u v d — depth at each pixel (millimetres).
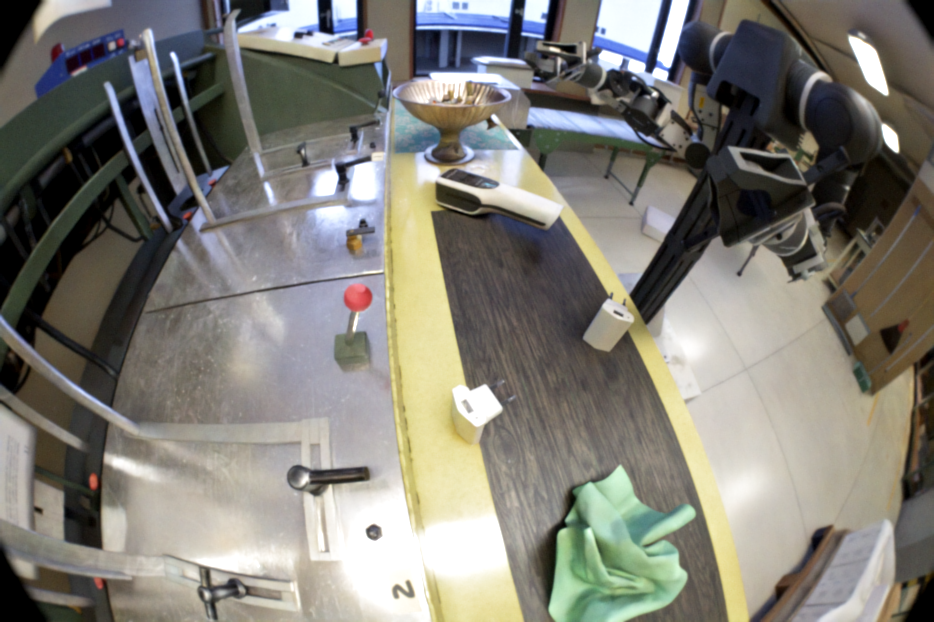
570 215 545
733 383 1206
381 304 311
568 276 442
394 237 467
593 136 1585
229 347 259
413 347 352
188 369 235
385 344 283
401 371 332
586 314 401
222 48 395
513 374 339
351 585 152
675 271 536
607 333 339
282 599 127
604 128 1700
